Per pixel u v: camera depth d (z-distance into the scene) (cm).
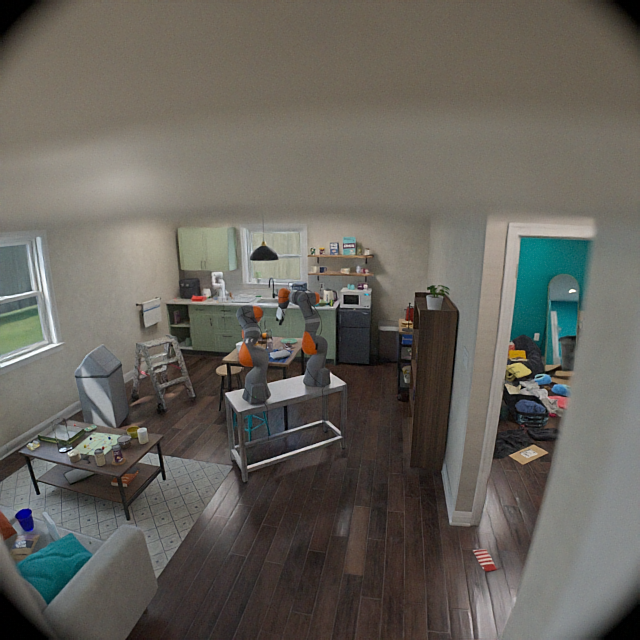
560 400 430.8
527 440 356.7
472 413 235.7
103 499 274.6
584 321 72.9
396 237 558.6
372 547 238.4
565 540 71.7
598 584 37.7
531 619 80.7
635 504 34.1
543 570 79.8
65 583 147.9
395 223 554.1
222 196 27.8
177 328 620.5
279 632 180.3
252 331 307.7
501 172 24.2
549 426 381.2
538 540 85.4
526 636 81.0
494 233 208.3
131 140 27.8
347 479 308.2
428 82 24.6
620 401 58.3
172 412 418.5
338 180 26.3
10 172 30.7
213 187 27.8
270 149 26.2
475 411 235.1
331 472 317.3
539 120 22.5
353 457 338.1
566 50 22.3
